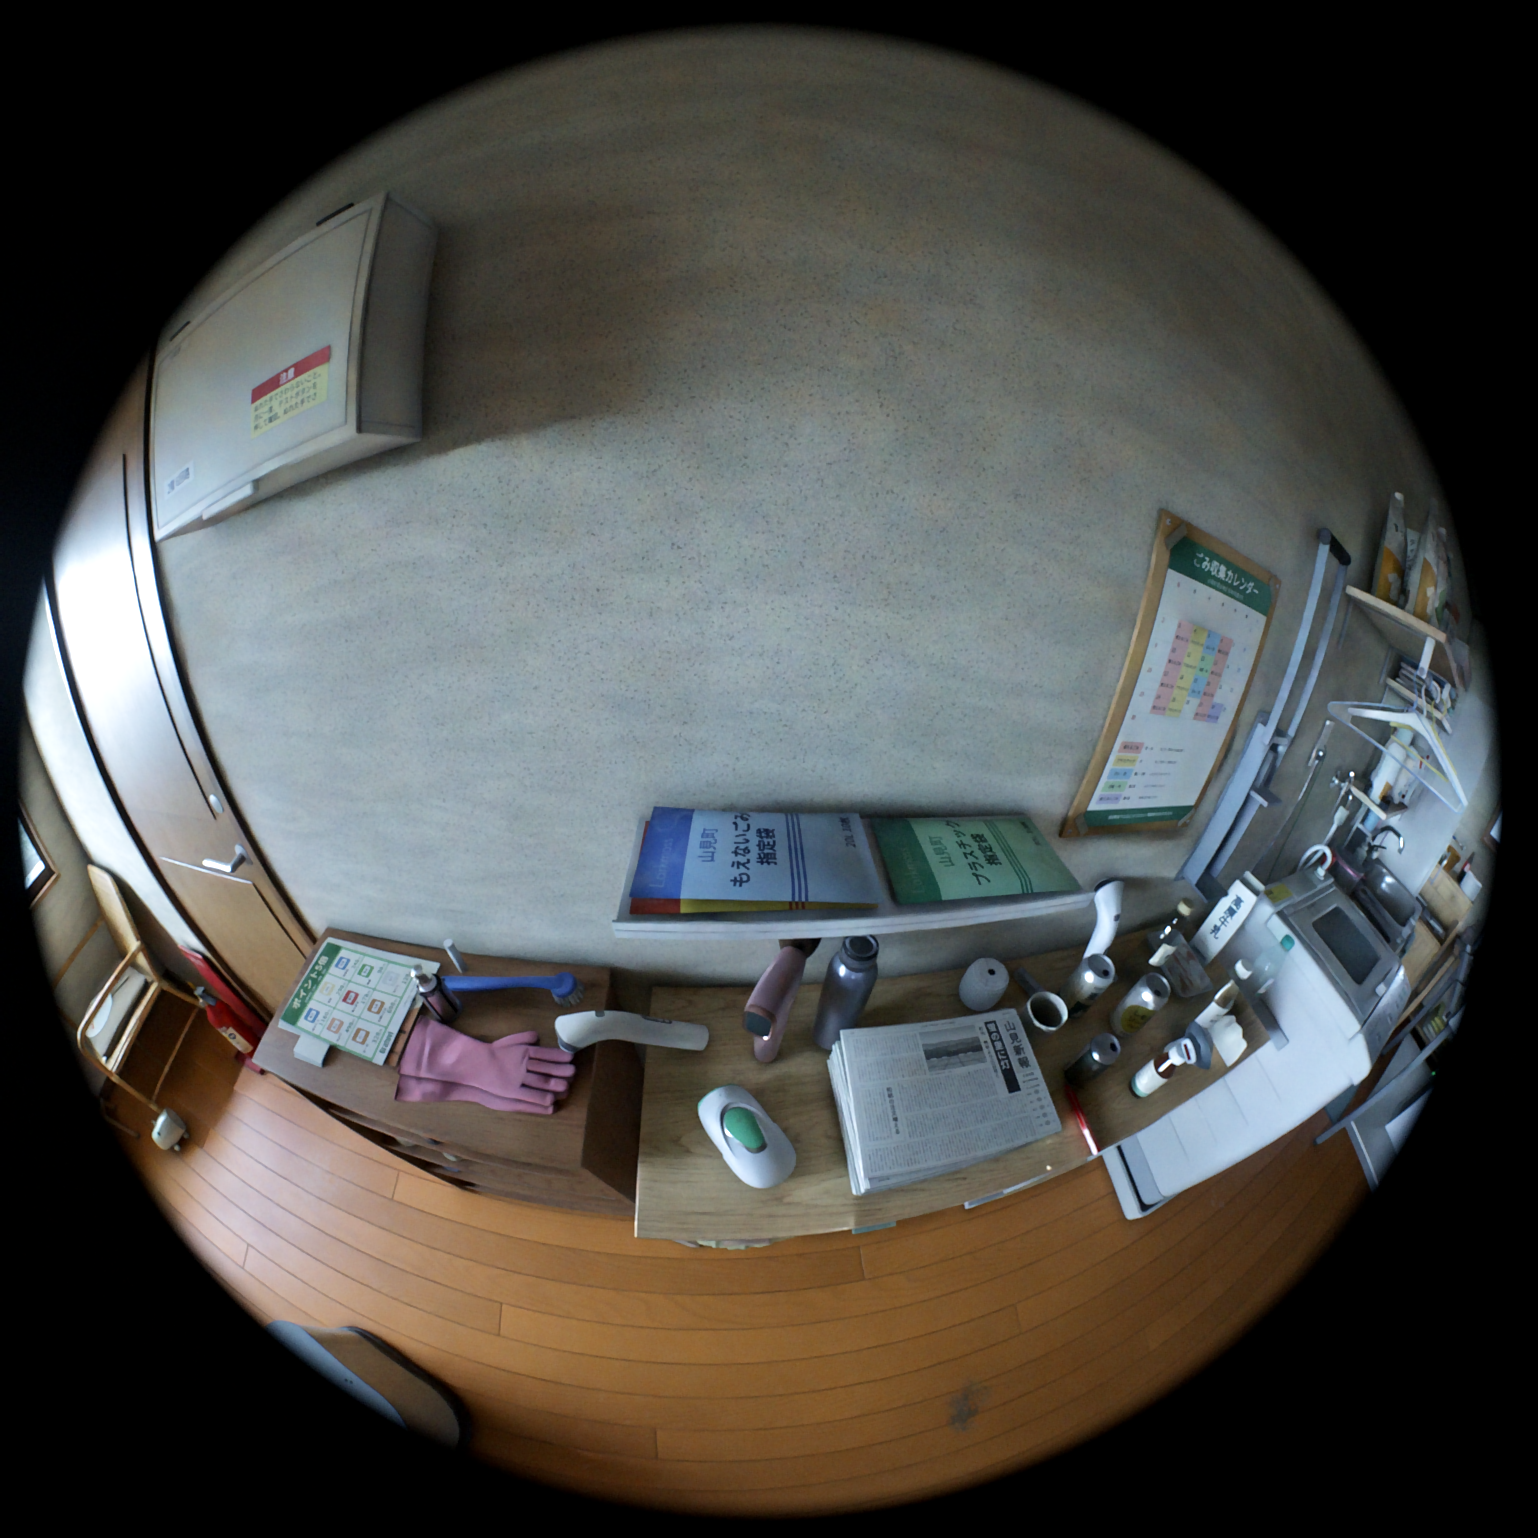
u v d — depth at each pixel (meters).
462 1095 0.436
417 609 0.367
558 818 0.510
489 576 0.363
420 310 0.203
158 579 0.243
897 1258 0.755
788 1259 0.771
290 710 0.396
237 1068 0.759
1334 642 0.429
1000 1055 0.504
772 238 0.221
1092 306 0.233
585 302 0.242
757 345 0.280
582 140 0.131
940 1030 0.546
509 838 0.521
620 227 0.202
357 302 0.139
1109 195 0.136
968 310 0.256
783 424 0.320
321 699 0.397
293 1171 0.590
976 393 0.302
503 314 0.234
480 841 0.521
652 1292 0.667
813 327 0.272
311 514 0.289
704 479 0.341
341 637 0.366
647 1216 0.385
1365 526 0.289
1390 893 0.756
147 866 0.501
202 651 0.323
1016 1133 0.405
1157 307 0.213
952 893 0.420
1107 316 0.236
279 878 0.543
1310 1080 0.362
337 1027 0.449
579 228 0.197
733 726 0.466
